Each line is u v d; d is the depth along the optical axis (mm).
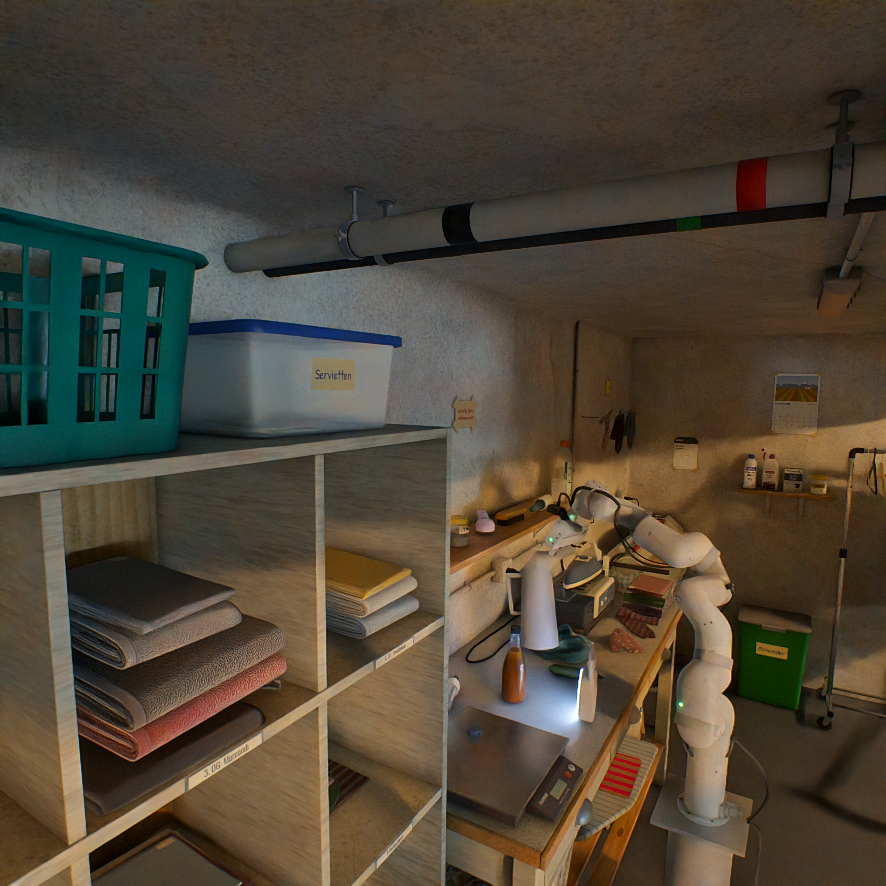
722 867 1433
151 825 1080
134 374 636
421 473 1191
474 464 2127
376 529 1262
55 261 549
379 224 959
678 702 1411
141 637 695
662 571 3016
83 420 833
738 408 3658
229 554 960
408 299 1702
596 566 2477
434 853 1259
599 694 1804
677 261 1551
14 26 538
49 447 571
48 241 540
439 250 1019
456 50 584
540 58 597
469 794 1285
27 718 592
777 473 3489
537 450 2639
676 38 556
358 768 1292
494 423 2242
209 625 765
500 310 2225
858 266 1552
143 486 1030
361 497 1276
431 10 520
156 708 652
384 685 1289
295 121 752
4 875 534
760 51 573
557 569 2987
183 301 677
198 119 743
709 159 852
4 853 560
